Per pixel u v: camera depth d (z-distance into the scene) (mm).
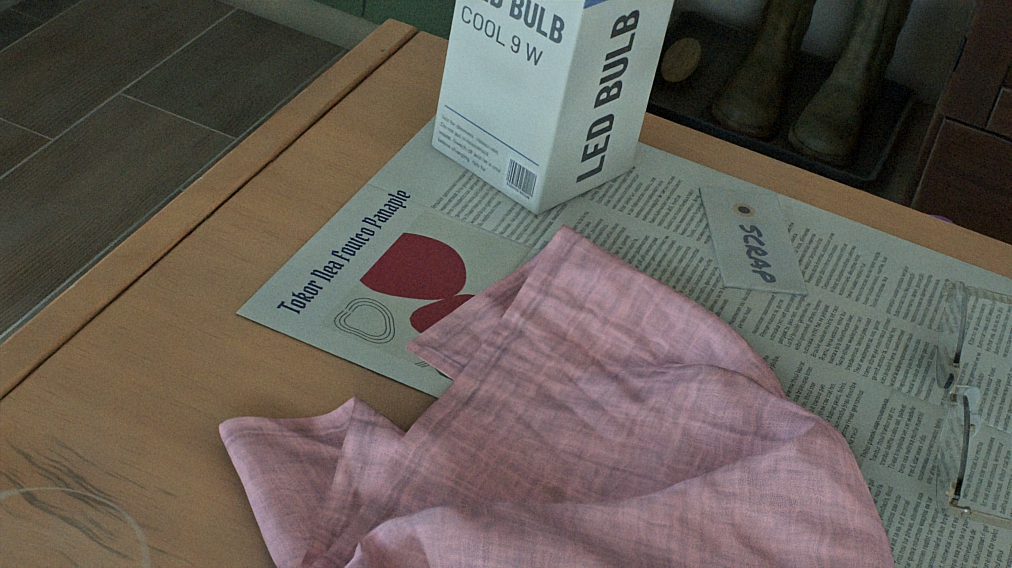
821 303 681
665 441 582
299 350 604
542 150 681
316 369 598
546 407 596
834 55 2916
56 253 2160
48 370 574
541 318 635
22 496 526
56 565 506
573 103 672
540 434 580
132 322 601
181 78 2550
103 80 2508
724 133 2653
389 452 550
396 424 582
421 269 654
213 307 616
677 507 536
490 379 604
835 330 668
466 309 637
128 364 583
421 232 674
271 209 671
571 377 613
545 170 684
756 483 543
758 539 535
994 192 2272
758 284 681
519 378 608
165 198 2297
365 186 694
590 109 684
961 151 2262
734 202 727
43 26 2604
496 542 499
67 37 2589
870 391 640
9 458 538
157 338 597
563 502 555
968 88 2215
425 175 708
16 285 2096
